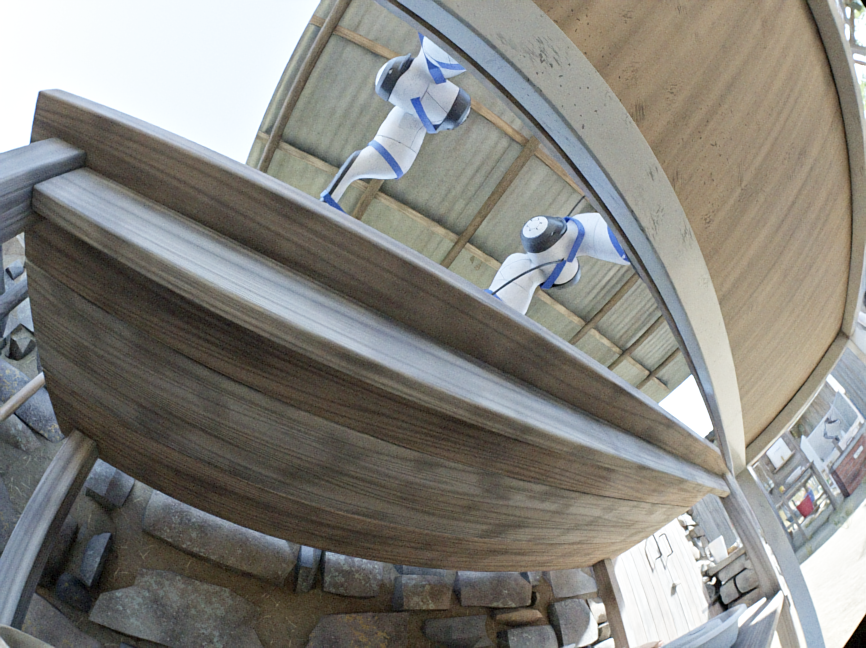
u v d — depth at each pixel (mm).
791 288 177
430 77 590
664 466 400
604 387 375
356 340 255
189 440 426
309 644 488
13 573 177
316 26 1406
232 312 227
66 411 421
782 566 152
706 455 529
